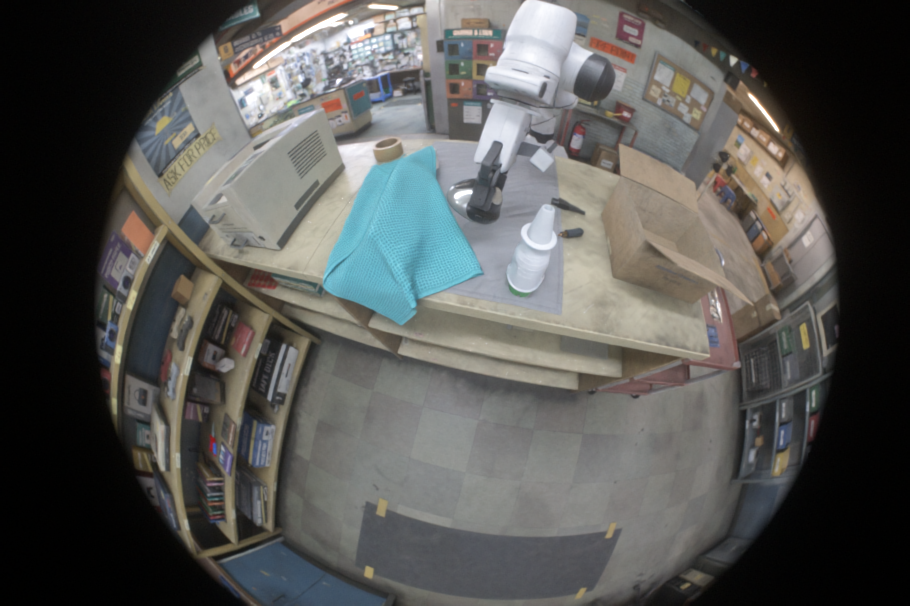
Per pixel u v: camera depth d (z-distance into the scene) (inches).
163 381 12.09
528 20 4.48
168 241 14.02
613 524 29.67
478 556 29.14
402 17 80.23
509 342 30.70
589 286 16.31
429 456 40.80
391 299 16.85
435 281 16.27
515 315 15.32
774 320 27.97
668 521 25.48
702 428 37.01
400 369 49.08
